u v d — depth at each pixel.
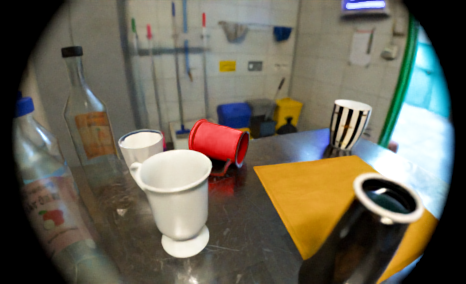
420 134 2.725
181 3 1.704
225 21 1.837
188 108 2.177
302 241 0.264
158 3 1.636
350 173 0.417
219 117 2.165
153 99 1.998
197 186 0.196
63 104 1.326
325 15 1.814
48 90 1.242
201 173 0.246
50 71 1.198
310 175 0.410
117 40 1.295
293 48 2.325
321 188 0.371
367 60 1.512
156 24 1.709
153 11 1.651
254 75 2.296
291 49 2.321
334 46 1.798
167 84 1.986
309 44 2.102
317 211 0.317
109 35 1.261
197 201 0.208
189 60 1.962
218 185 0.375
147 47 1.768
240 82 2.270
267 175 0.407
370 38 1.442
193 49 1.930
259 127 1.792
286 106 2.233
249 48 2.133
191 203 0.202
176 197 0.189
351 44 1.622
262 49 2.191
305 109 2.345
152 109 2.038
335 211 0.316
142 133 0.384
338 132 0.502
